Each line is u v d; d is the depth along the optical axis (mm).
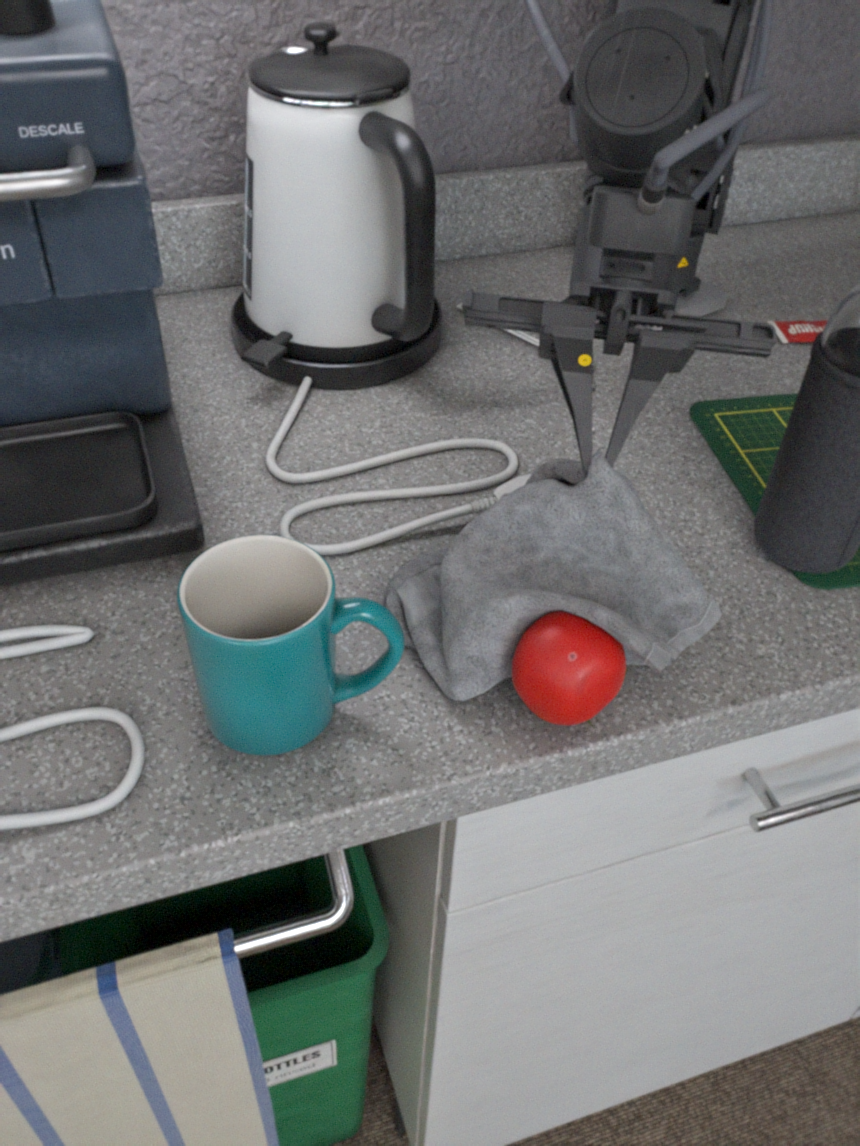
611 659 523
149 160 845
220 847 503
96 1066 560
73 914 501
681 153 407
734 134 739
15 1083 539
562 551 568
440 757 545
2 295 503
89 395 687
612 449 546
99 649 593
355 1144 1214
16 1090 544
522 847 660
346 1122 1167
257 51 815
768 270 987
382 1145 1215
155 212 856
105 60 451
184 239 880
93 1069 561
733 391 824
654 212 452
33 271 499
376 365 797
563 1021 912
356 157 706
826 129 1039
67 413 691
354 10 818
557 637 525
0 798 516
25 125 454
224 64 814
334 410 784
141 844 500
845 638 621
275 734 525
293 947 1387
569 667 517
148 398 703
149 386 697
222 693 505
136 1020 539
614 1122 1242
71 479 657
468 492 714
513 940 756
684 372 843
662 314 548
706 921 858
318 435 759
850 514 618
